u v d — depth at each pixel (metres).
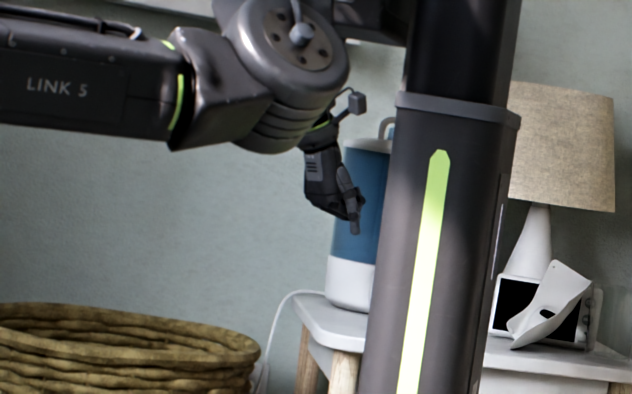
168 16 2.293
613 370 2.052
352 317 2.155
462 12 1.467
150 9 2.260
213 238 2.361
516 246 2.344
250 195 2.366
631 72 2.503
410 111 1.470
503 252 2.491
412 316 1.489
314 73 1.142
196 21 2.305
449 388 1.503
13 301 2.297
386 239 1.490
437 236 1.479
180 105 1.077
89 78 1.035
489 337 2.176
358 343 1.950
